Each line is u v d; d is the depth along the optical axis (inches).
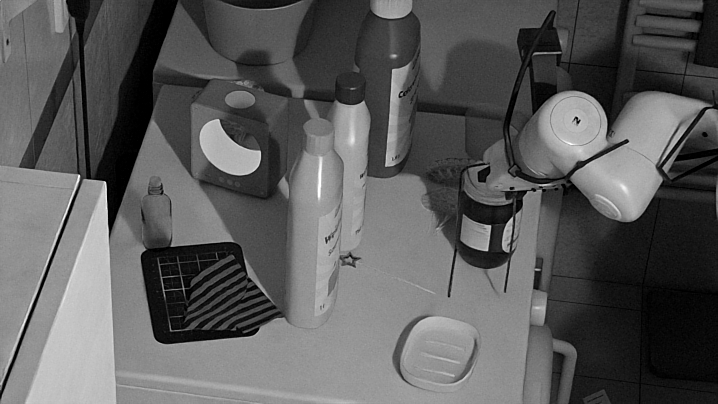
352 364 92.44
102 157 110.73
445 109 108.59
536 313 98.90
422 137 105.83
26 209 48.81
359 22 114.29
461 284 96.71
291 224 90.42
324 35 113.30
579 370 139.75
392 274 97.32
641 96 80.46
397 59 98.05
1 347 45.00
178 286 96.60
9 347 45.00
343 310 95.32
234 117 99.17
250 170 101.47
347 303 95.71
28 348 45.07
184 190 102.51
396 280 96.97
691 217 141.47
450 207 100.35
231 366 92.40
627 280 146.50
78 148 104.04
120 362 92.66
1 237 47.99
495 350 93.09
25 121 91.62
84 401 50.43
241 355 92.97
